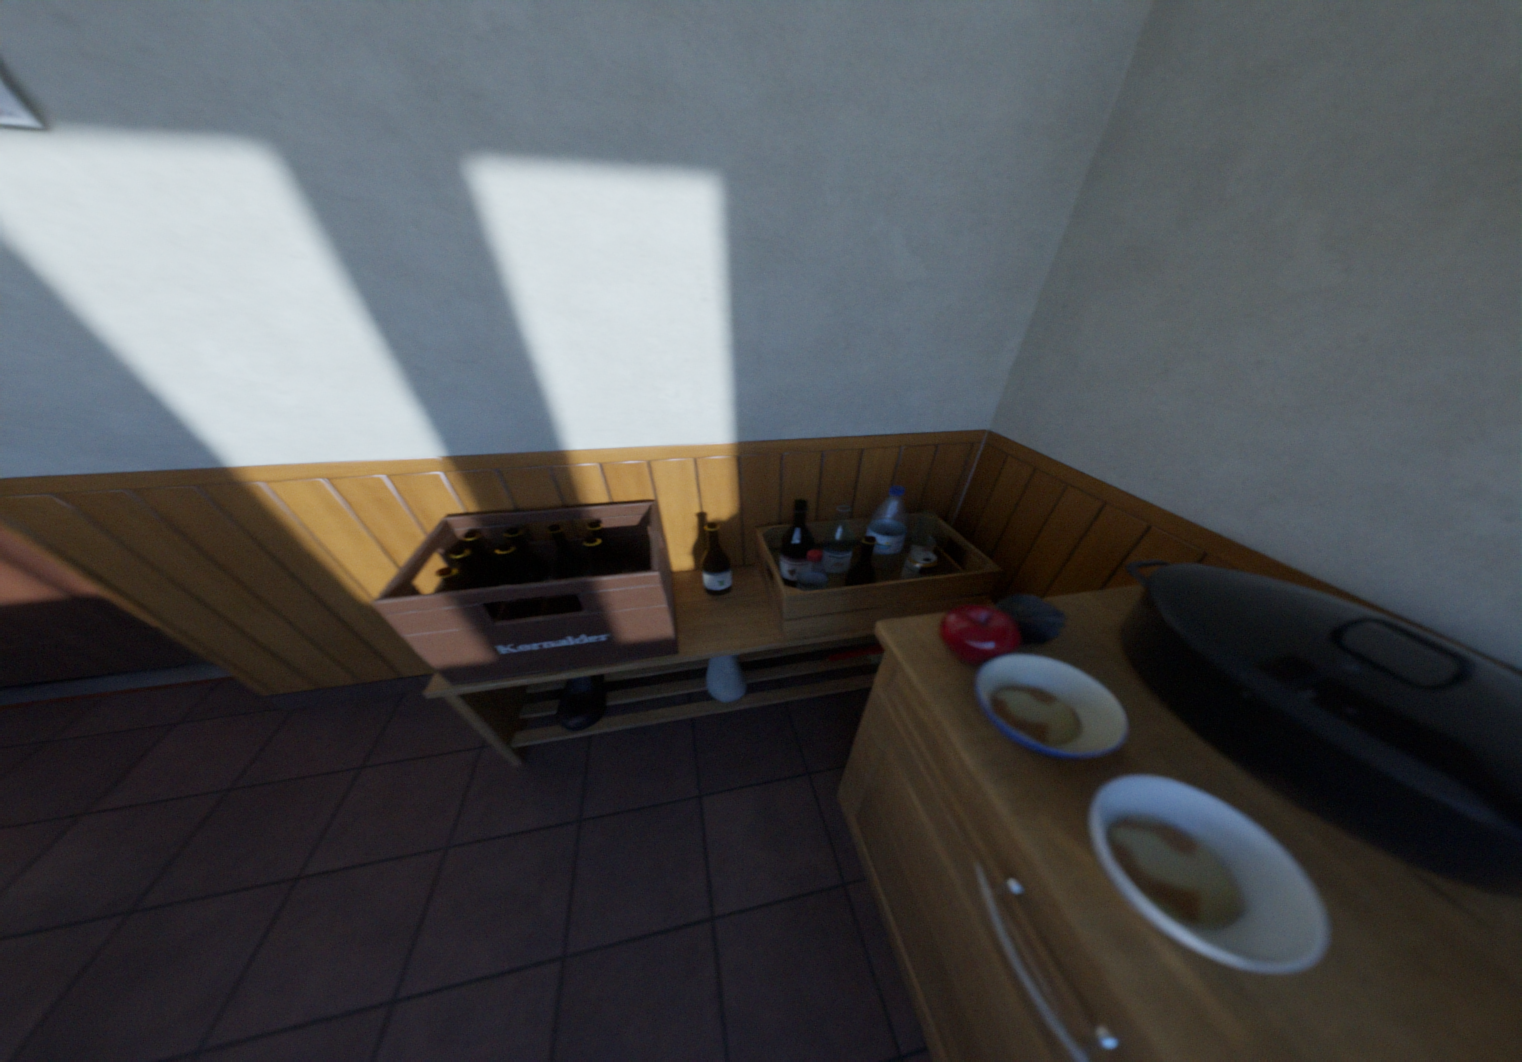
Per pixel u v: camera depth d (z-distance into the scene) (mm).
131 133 509
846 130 638
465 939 800
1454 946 293
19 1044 682
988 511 1110
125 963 763
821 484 1073
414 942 796
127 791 1010
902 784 597
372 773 1058
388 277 643
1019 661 453
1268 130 523
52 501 749
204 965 763
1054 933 344
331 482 824
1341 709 336
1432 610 461
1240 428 593
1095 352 773
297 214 580
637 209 649
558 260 670
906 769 574
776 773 1079
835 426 970
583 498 960
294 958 773
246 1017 711
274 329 655
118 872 876
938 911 548
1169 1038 254
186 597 922
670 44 548
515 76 540
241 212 569
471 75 532
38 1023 701
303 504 841
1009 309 872
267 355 675
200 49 481
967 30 595
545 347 746
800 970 773
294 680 1147
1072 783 383
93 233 554
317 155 550
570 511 936
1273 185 526
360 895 852
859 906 854
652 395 839
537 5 508
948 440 1062
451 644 754
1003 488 1046
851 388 916
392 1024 708
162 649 1263
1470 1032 259
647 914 836
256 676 1111
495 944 795
